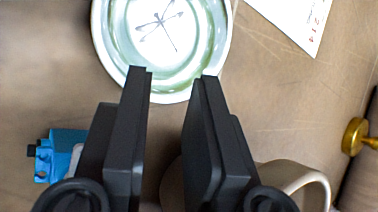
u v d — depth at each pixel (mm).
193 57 165
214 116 56
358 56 357
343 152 412
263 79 230
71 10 123
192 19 158
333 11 280
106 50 119
